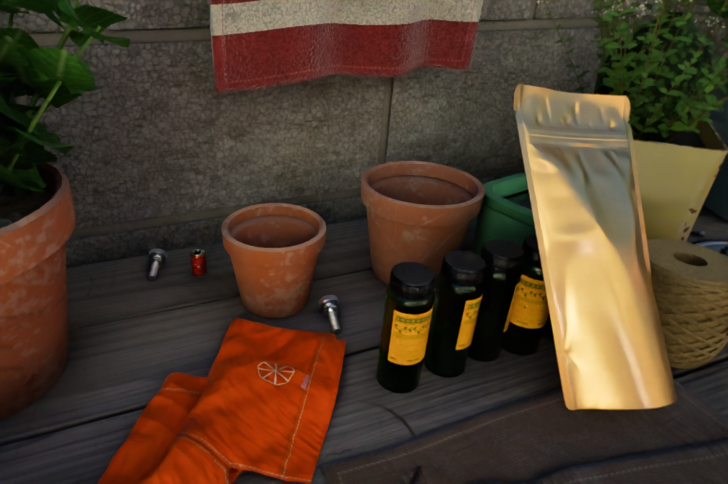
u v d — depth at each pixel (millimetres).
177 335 425
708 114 478
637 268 332
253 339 406
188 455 281
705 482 305
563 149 348
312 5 435
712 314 363
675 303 367
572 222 328
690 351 379
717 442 330
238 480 304
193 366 392
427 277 331
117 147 514
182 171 552
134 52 479
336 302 448
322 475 308
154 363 394
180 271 515
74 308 457
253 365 366
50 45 453
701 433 339
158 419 327
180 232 584
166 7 471
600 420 347
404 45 479
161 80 500
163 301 468
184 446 285
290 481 299
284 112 563
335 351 396
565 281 325
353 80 575
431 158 666
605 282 322
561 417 348
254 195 598
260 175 588
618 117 384
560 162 336
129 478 289
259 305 438
